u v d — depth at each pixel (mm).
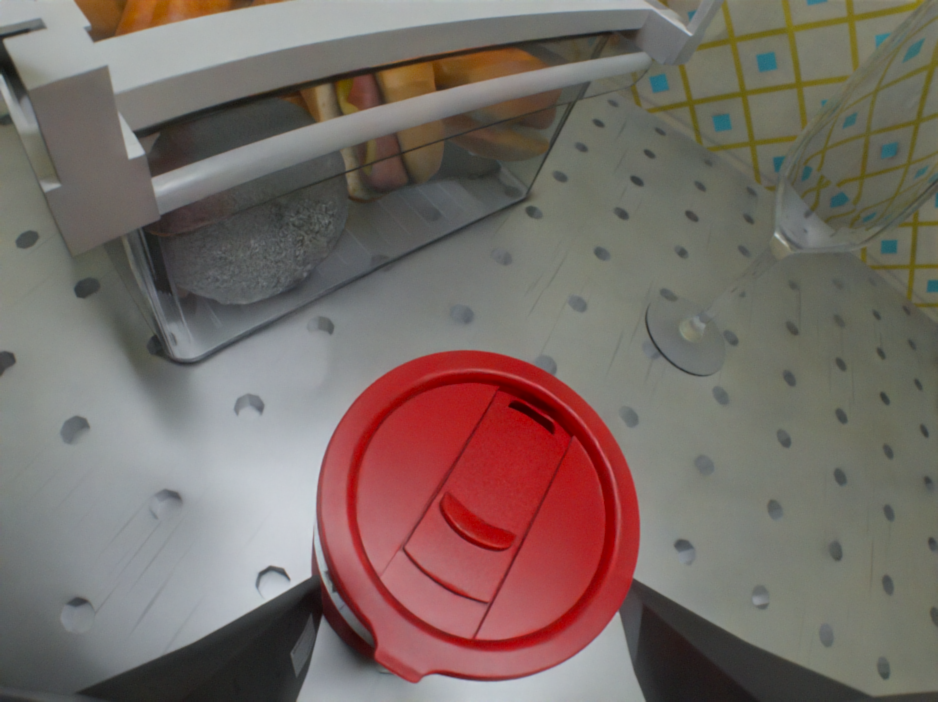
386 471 105
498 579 99
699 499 242
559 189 339
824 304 369
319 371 223
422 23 135
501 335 261
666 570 218
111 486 173
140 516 171
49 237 217
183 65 99
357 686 164
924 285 413
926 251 392
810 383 313
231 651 77
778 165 420
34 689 52
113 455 179
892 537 266
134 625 152
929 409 348
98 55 66
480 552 101
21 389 179
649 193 370
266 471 194
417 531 100
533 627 96
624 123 419
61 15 127
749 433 274
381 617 87
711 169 424
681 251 349
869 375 341
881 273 432
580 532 109
